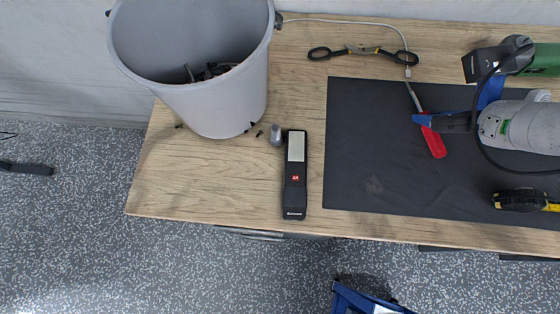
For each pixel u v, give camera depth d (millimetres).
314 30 718
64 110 1534
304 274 1352
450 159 583
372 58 681
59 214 1501
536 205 480
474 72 413
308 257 1378
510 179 564
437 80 652
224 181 587
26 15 877
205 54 646
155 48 539
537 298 1276
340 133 614
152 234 1445
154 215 569
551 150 331
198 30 587
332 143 606
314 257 1377
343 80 661
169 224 1460
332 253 1380
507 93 632
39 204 1525
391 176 576
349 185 573
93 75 1168
